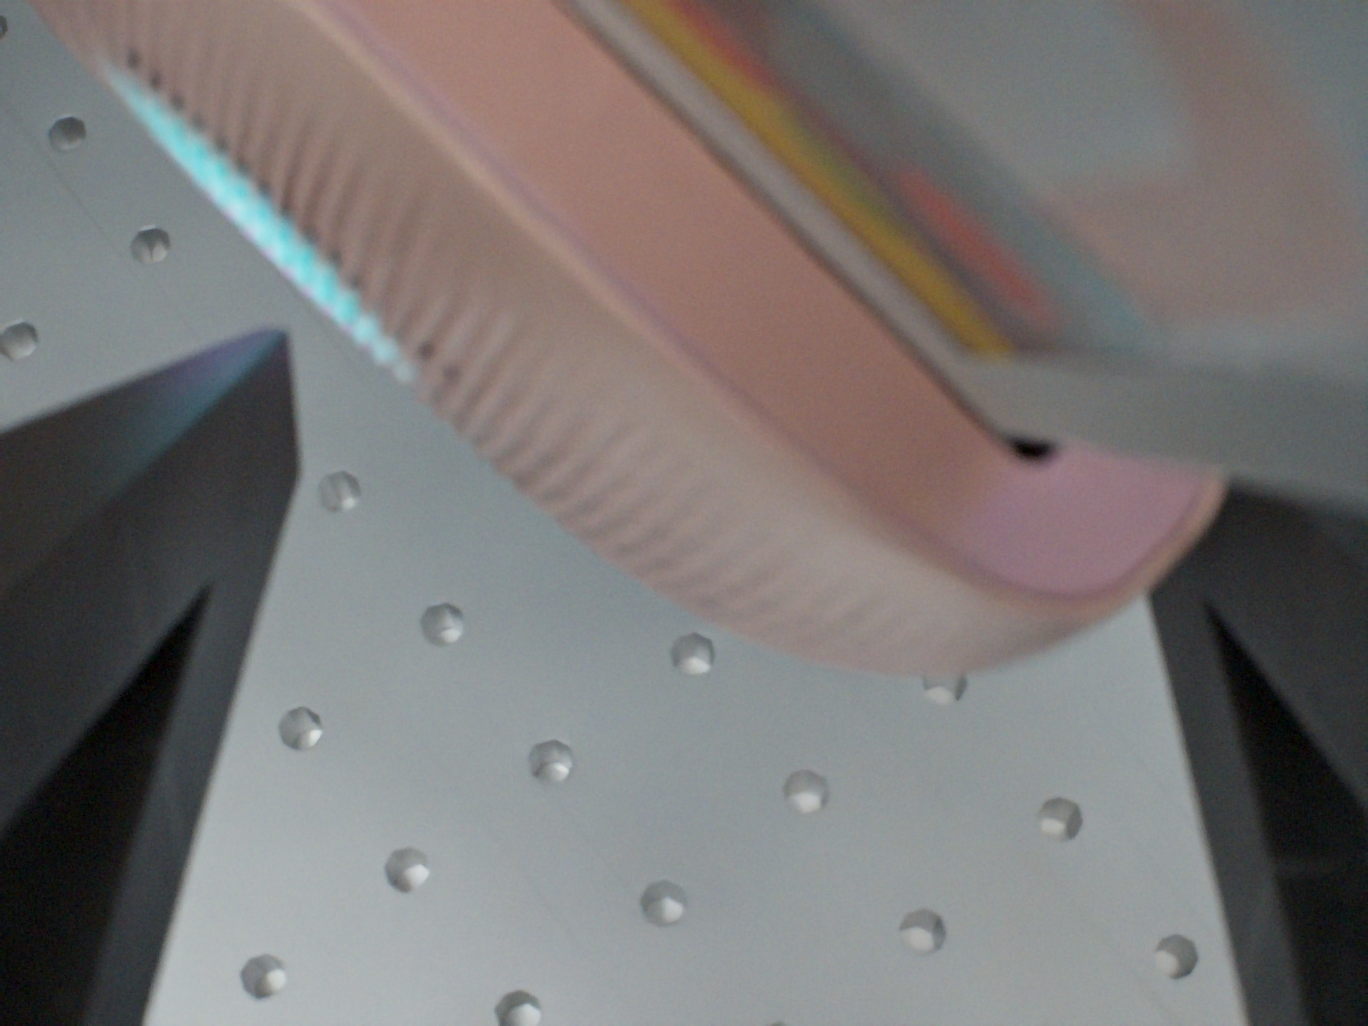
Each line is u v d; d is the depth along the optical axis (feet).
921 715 1.175
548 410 0.372
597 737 1.172
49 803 0.401
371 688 1.180
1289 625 0.381
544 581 1.198
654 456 0.350
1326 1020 0.374
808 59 0.217
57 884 0.390
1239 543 0.406
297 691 1.180
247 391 0.444
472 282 0.344
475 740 1.172
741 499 0.341
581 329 0.326
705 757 1.169
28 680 0.340
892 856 1.152
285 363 0.469
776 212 0.314
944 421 0.316
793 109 0.245
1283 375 0.168
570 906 1.144
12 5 1.311
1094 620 0.321
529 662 1.184
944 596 0.326
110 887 0.390
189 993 1.130
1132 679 1.180
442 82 0.309
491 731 1.173
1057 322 0.224
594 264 0.312
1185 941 1.142
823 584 0.352
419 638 1.189
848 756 1.168
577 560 1.202
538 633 1.189
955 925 1.141
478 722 1.175
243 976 1.140
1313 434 0.175
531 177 0.311
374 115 0.319
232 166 0.402
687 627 1.190
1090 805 1.160
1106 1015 1.125
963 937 1.139
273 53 0.329
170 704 0.414
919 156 0.213
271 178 0.391
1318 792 0.403
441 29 0.309
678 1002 1.129
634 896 1.146
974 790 1.162
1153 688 1.179
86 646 0.365
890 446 0.316
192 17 0.345
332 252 0.400
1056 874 1.148
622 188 0.312
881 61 0.194
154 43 0.375
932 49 0.176
